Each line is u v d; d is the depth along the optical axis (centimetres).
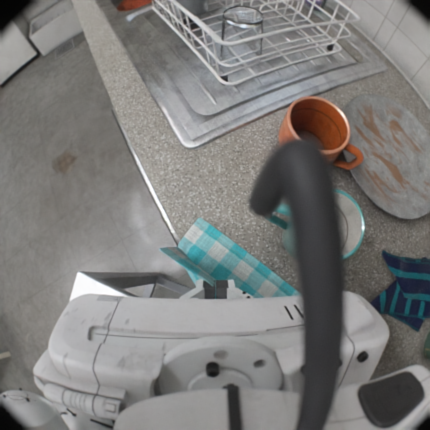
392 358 31.6
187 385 10.8
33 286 123.2
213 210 37.0
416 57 35.5
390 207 34.8
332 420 5.1
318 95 40.7
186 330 13.2
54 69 156.0
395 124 39.1
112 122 141.7
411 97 41.3
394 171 37.3
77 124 142.6
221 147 38.8
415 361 31.0
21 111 148.9
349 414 5.4
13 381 108.6
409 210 34.7
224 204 37.1
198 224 36.4
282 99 40.2
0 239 129.0
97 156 137.5
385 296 32.6
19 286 123.0
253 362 10.5
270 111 39.6
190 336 13.0
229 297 19.7
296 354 10.1
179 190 37.6
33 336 116.9
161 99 40.4
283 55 40.4
